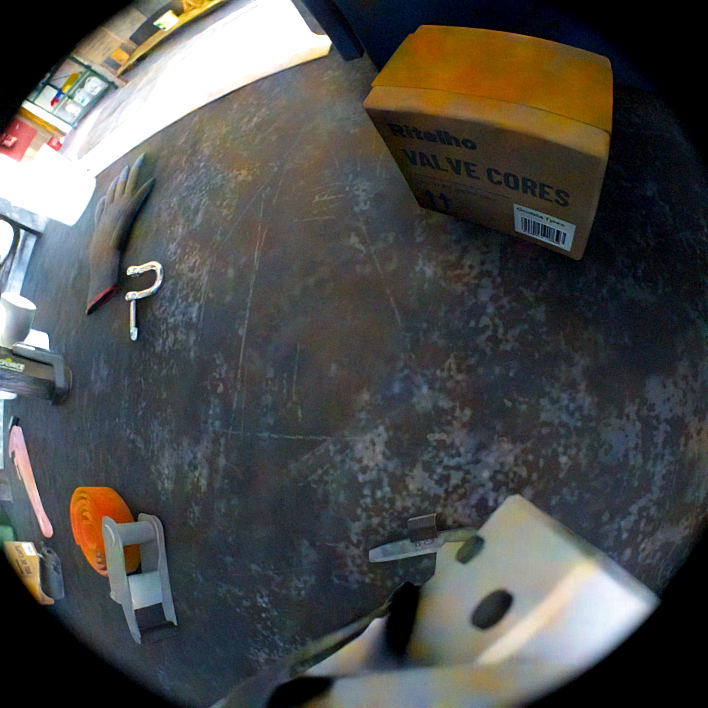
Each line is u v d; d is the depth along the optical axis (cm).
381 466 18.9
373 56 20.8
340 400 20.6
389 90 12.7
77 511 24.9
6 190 74.5
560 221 14.1
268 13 157.3
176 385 26.3
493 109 10.6
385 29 18.0
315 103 27.3
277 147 27.6
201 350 25.8
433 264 20.1
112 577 20.2
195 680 20.2
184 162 33.7
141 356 29.0
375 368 20.2
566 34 14.0
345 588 18.0
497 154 12.3
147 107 182.9
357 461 19.5
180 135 36.3
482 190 15.5
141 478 26.4
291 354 22.5
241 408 23.3
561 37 14.4
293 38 129.7
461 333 18.7
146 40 239.1
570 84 9.4
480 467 16.8
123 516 24.9
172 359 27.1
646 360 14.2
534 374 16.7
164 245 31.1
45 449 37.4
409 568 16.9
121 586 19.2
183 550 23.2
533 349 17.0
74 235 45.3
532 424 16.3
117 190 37.0
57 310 41.9
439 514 17.1
